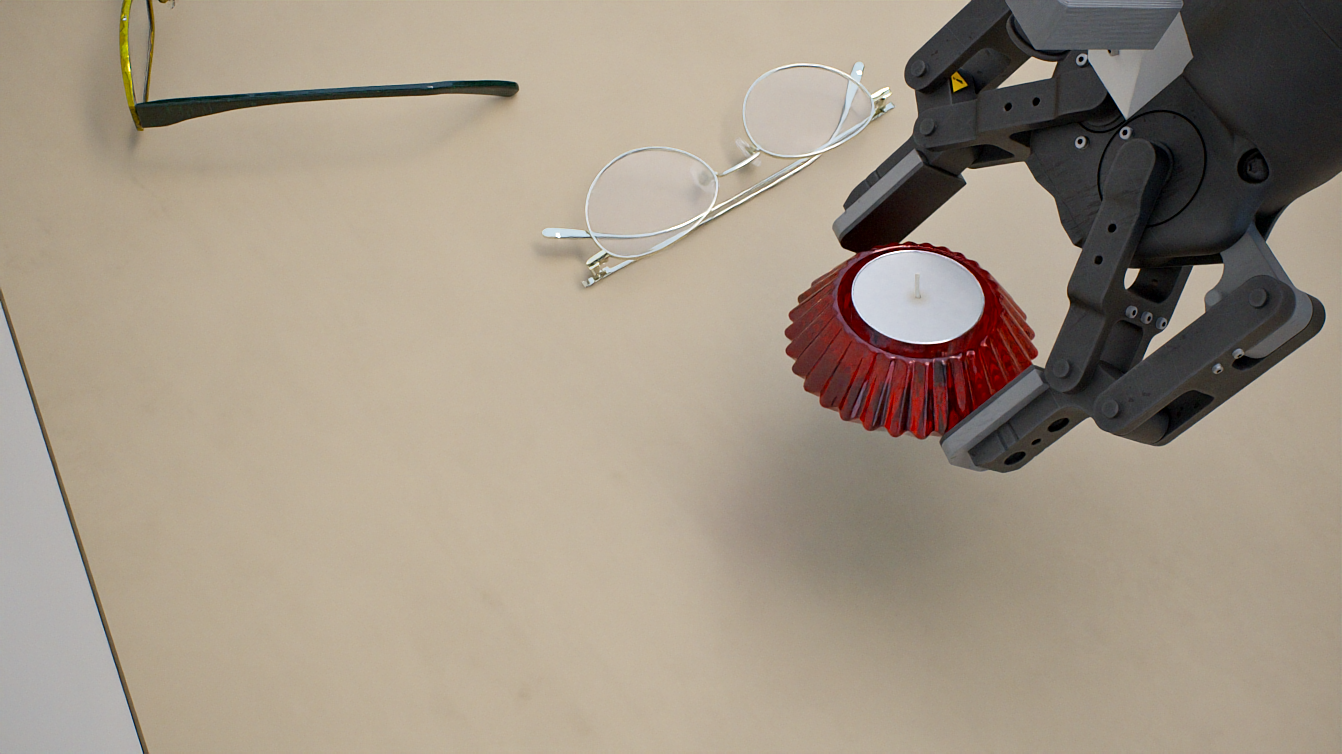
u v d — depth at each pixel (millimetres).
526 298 651
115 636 590
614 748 571
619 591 597
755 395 632
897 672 583
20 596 457
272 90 696
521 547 604
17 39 709
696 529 607
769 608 594
